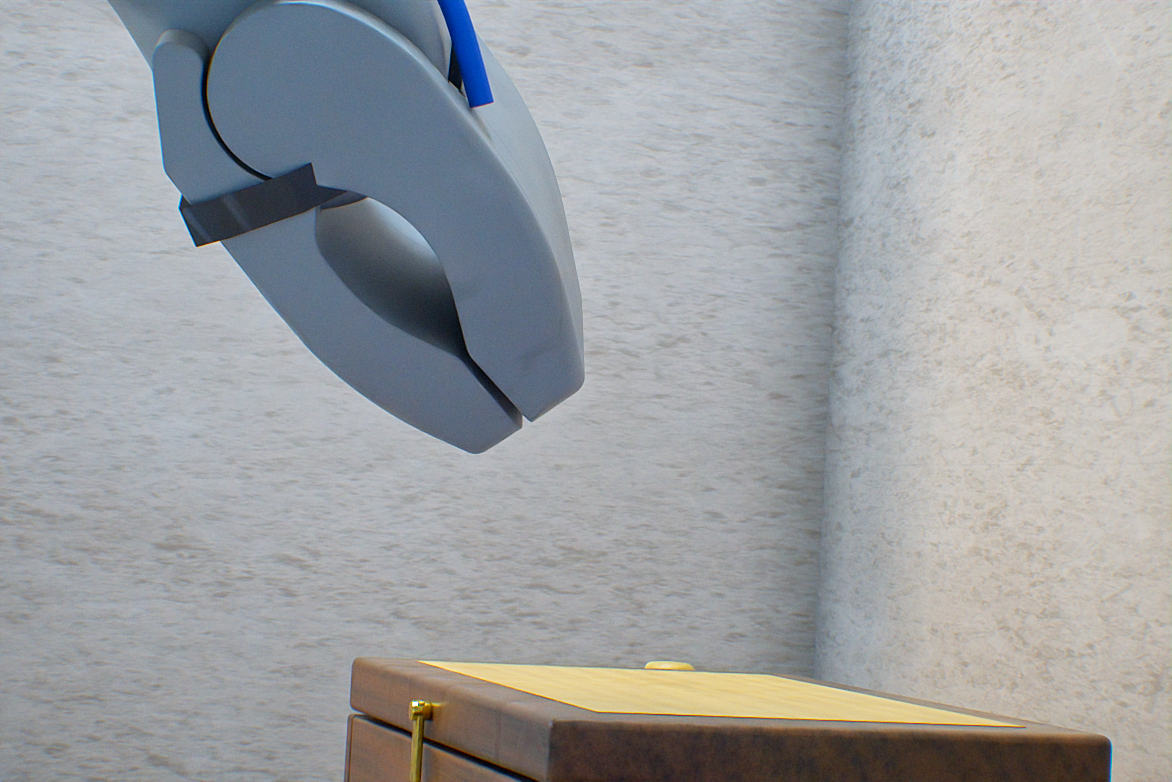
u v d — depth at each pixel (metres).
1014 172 1.093
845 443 1.272
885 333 1.229
